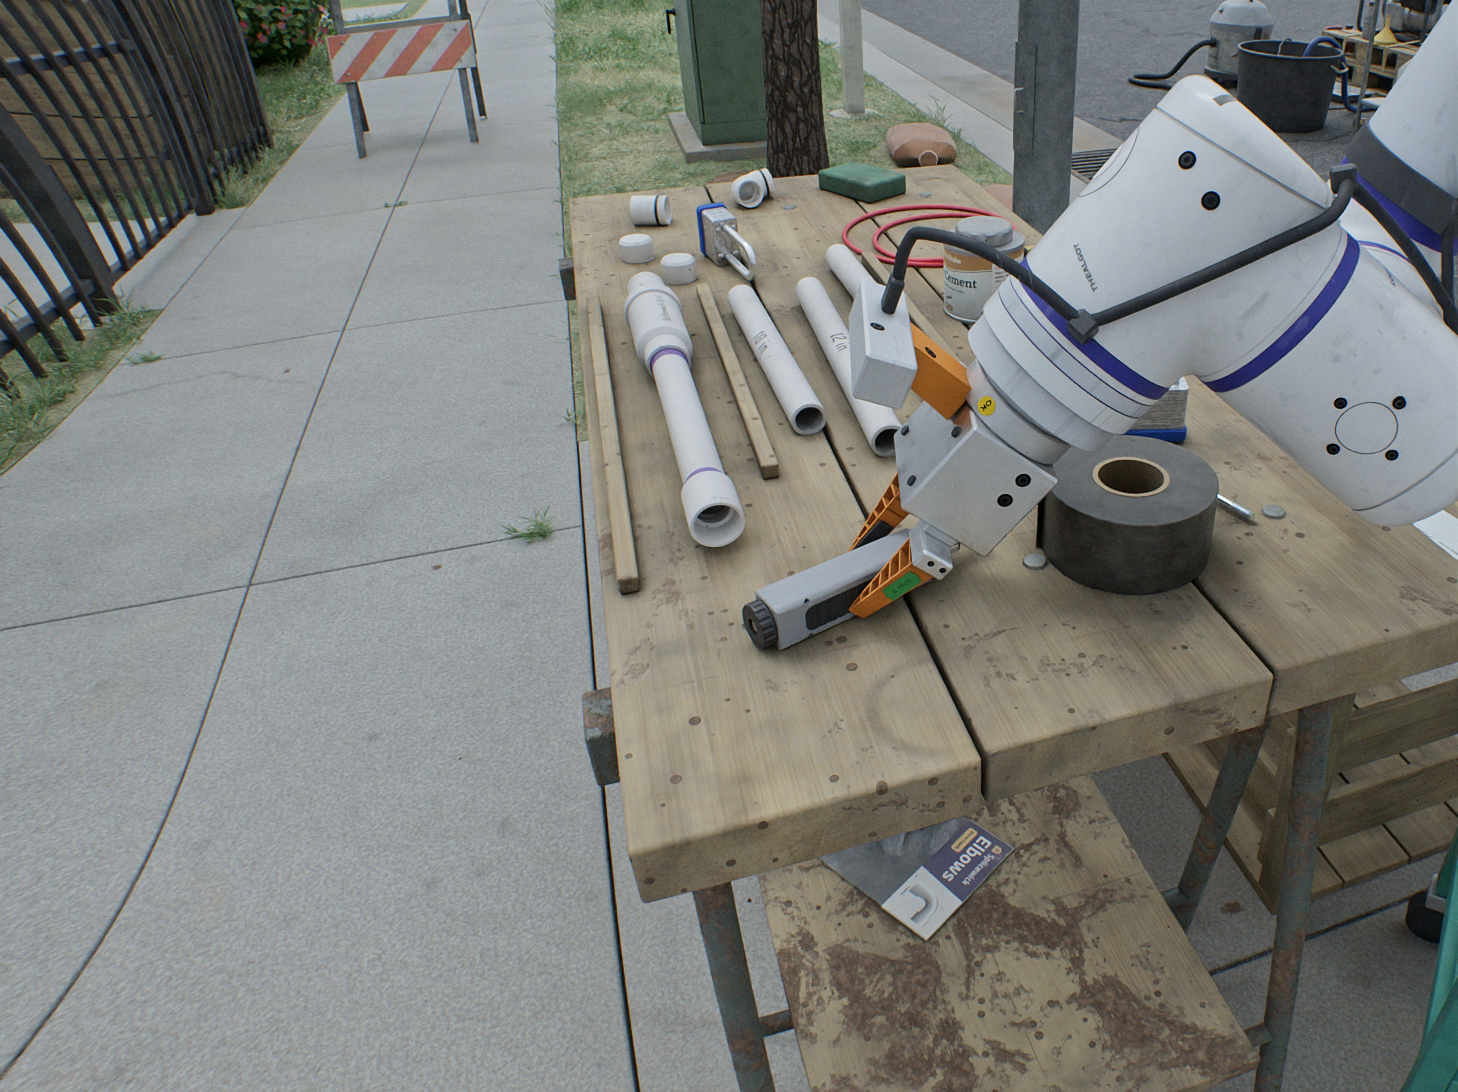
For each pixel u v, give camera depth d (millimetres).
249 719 1526
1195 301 475
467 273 3156
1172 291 462
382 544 1932
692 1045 1125
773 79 3600
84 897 1263
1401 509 510
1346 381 480
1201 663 558
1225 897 1303
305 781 1427
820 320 894
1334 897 1302
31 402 2452
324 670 1629
